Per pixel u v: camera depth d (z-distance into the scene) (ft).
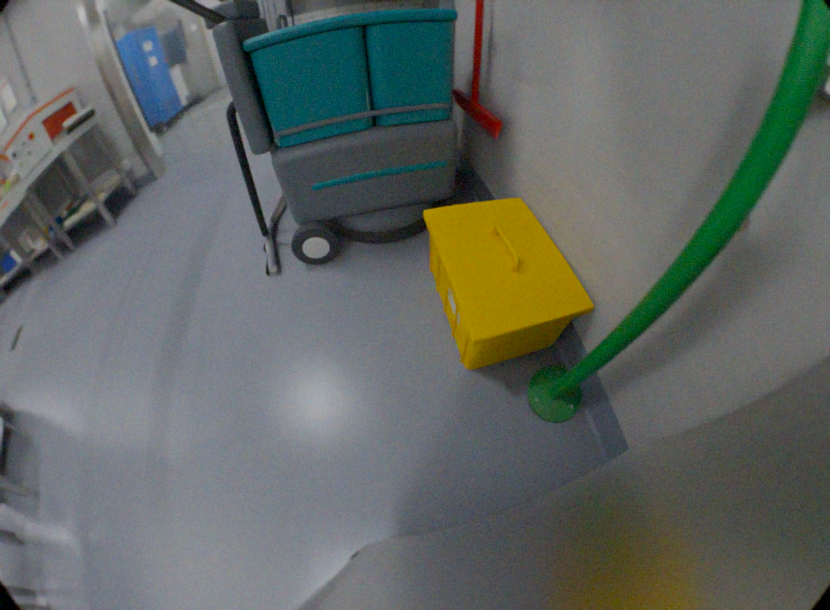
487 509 1.760
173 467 1.832
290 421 2.194
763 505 0.169
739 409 0.707
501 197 3.123
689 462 0.640
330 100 1.965
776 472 0.203
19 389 1.843
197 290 3.074
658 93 0.891
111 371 2.359
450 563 0.754
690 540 0.261
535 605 0.334
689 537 0.272
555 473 1.867
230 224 3.805
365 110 2.131
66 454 1.559
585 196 1.767
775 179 0.460
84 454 1.652
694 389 1.056
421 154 2.532
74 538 0.941
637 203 1.315
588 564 0.412
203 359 2.520
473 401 2.275
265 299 2.949
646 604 0.180
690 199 0.945
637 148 1.182
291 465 1.974
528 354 2.492
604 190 1.562
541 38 1.528
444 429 2.152
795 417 0.275
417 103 2.163
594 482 1.178
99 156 4.052
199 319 2.816
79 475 1.471
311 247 2.943
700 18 0.436
